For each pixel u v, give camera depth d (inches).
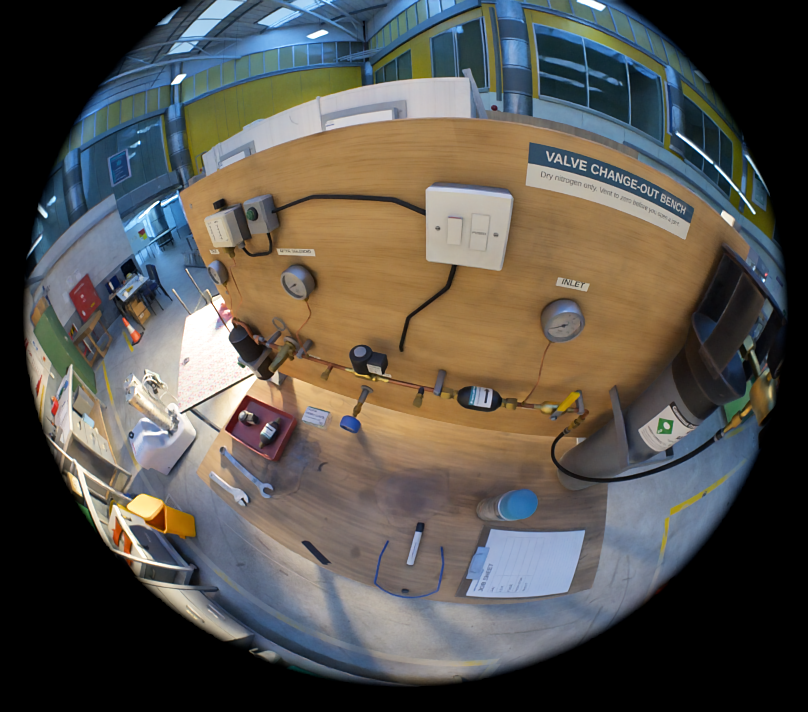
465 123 7.20
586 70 75.37
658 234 6.42
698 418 4.50
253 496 17.09
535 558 10.94
